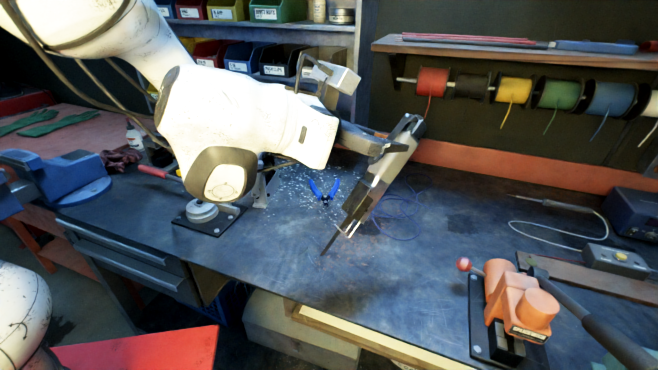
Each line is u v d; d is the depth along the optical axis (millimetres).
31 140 1223
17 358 209
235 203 851
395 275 646
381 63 956
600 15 710
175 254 693
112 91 1522
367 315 565
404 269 660
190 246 715
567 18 735
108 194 897
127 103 1527
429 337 529
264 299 1185
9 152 762
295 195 900
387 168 473
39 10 191
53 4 191
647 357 274
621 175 857
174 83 284
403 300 593
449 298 598
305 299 593
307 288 615
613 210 788
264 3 888
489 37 771
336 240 737
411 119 470
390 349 631
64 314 1515
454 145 994
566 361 496
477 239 743
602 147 849
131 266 872
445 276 644
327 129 316
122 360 499
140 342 525
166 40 319
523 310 407
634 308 582
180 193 905
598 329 335
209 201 373
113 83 1487
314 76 399
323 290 612
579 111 710
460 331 539
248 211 832
